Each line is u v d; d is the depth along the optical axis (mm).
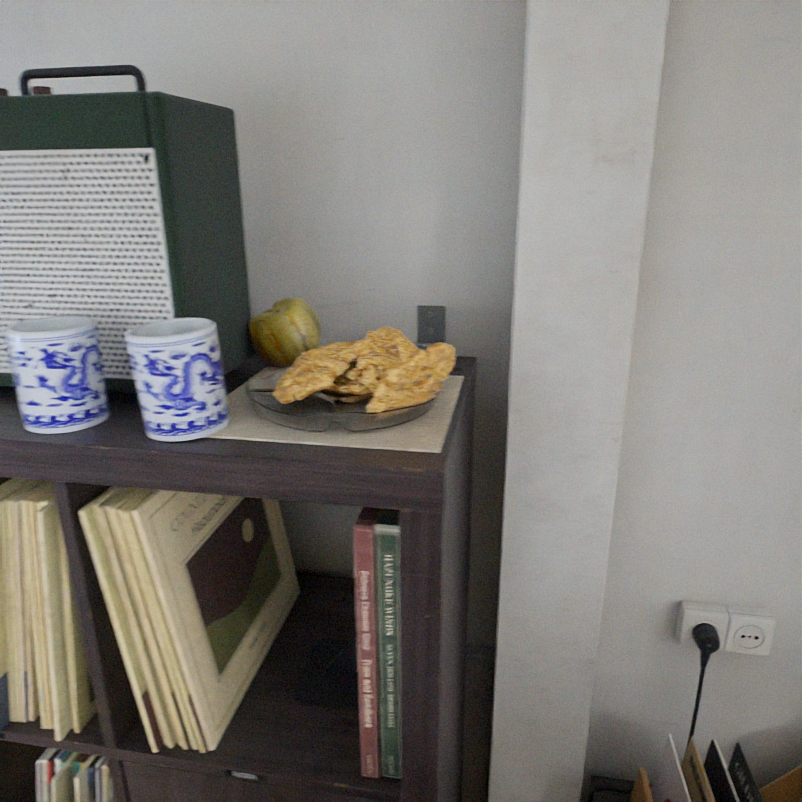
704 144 823
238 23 875
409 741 680
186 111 680
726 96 802
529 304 819
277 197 941
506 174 876
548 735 1031
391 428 662
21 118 660
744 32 777
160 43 901
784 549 976
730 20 776
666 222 860
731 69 792
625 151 744
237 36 880
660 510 991
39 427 657
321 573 1140
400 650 644
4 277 731
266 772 734
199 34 888
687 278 878
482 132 865
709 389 920
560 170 763
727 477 956
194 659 740
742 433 932
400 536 601
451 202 901
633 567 1030
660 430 952
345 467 588
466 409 792
